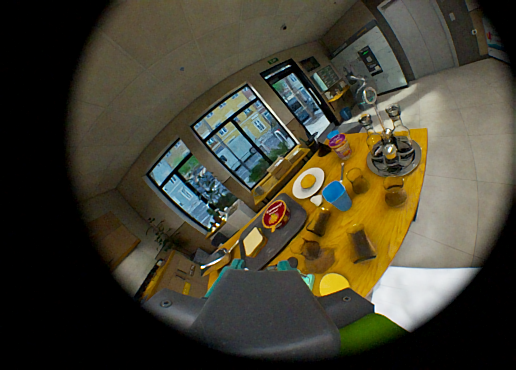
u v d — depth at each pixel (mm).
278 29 1474
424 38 1119
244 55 1611
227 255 317
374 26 1485
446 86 952
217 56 1180
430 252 257
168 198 1332
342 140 454
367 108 2537
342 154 475
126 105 489
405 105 1586
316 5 1241
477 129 371
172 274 480
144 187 1033
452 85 847
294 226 354
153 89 708
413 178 209
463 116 556
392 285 84
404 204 183
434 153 711
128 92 446
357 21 1858
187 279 567
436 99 1037
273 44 1860
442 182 498
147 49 383
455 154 505
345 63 2703
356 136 574
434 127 865
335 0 1247
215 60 1219
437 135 779
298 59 2547
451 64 963
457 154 487
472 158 344
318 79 2515
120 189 738
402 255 375
